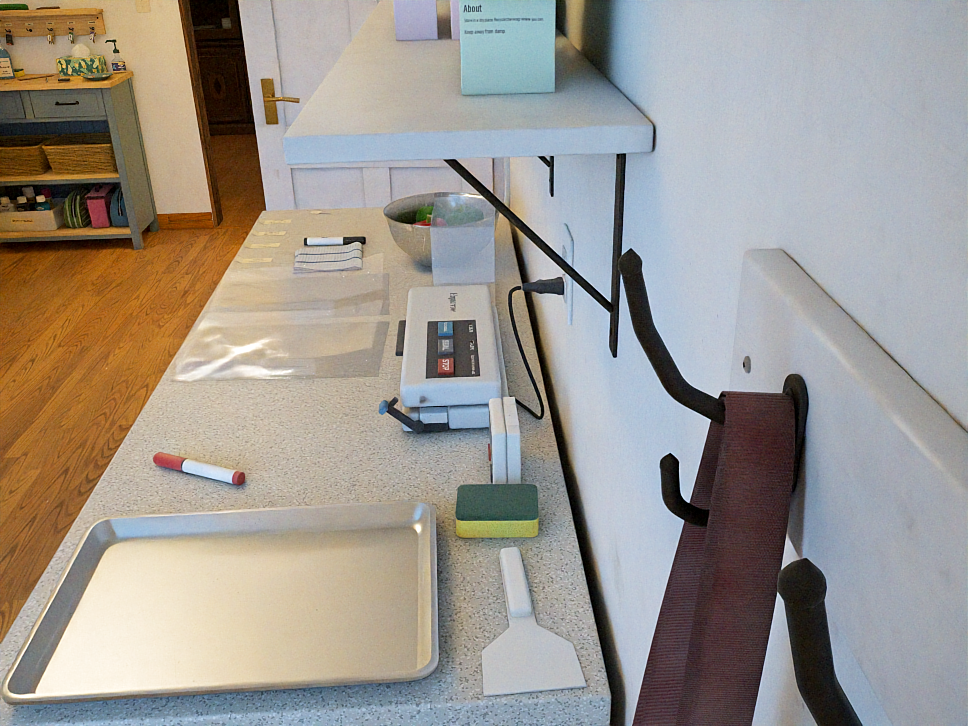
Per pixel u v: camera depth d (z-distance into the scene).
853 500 0.295
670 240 0.609
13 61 4.719
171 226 5.126
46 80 4.477
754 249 0.398
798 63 0.374
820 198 0.357
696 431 0.561
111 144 4.607
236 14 6.998
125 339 3.794
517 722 0.842
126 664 0.882
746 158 0.445
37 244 4.950
